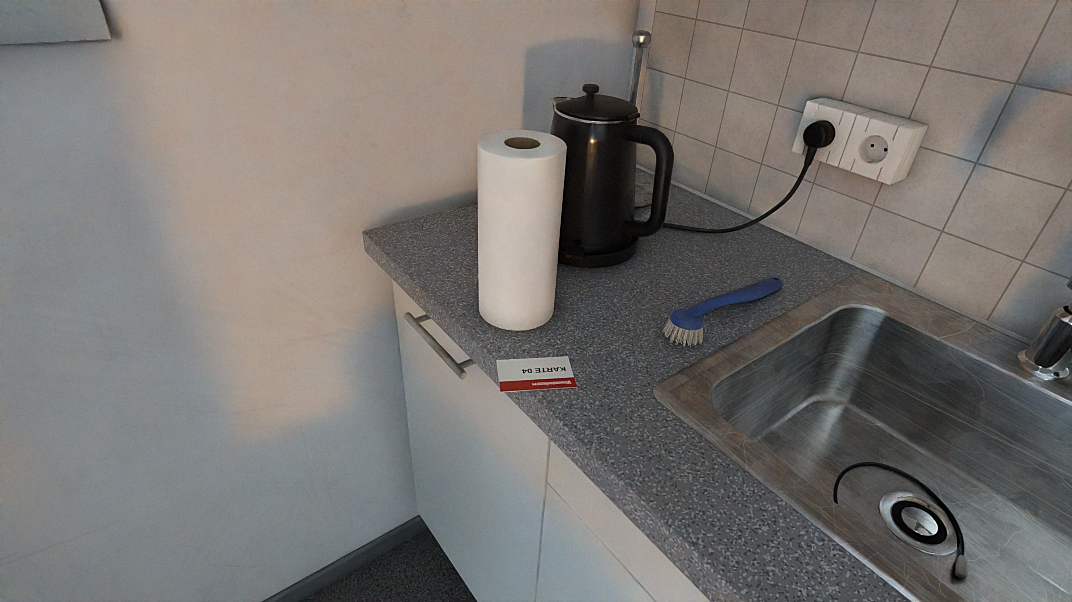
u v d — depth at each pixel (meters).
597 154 0.787
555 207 0.648
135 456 0.917
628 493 0.532
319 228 0.924
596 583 0.730
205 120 0.754
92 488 0.899
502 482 0.878
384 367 1.151
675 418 0.609
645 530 0.529
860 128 0.802
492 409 0.822
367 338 1.090
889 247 0.869
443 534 1.240
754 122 0.982
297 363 1.021
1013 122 0.706
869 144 0.815
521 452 0.789
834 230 0.929
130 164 0.726
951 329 0.775
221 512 1.075
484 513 0.987
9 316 0.725
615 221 0.844
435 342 0.815
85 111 0.674
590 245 0.852
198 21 0.699
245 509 1.106
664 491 0.530
